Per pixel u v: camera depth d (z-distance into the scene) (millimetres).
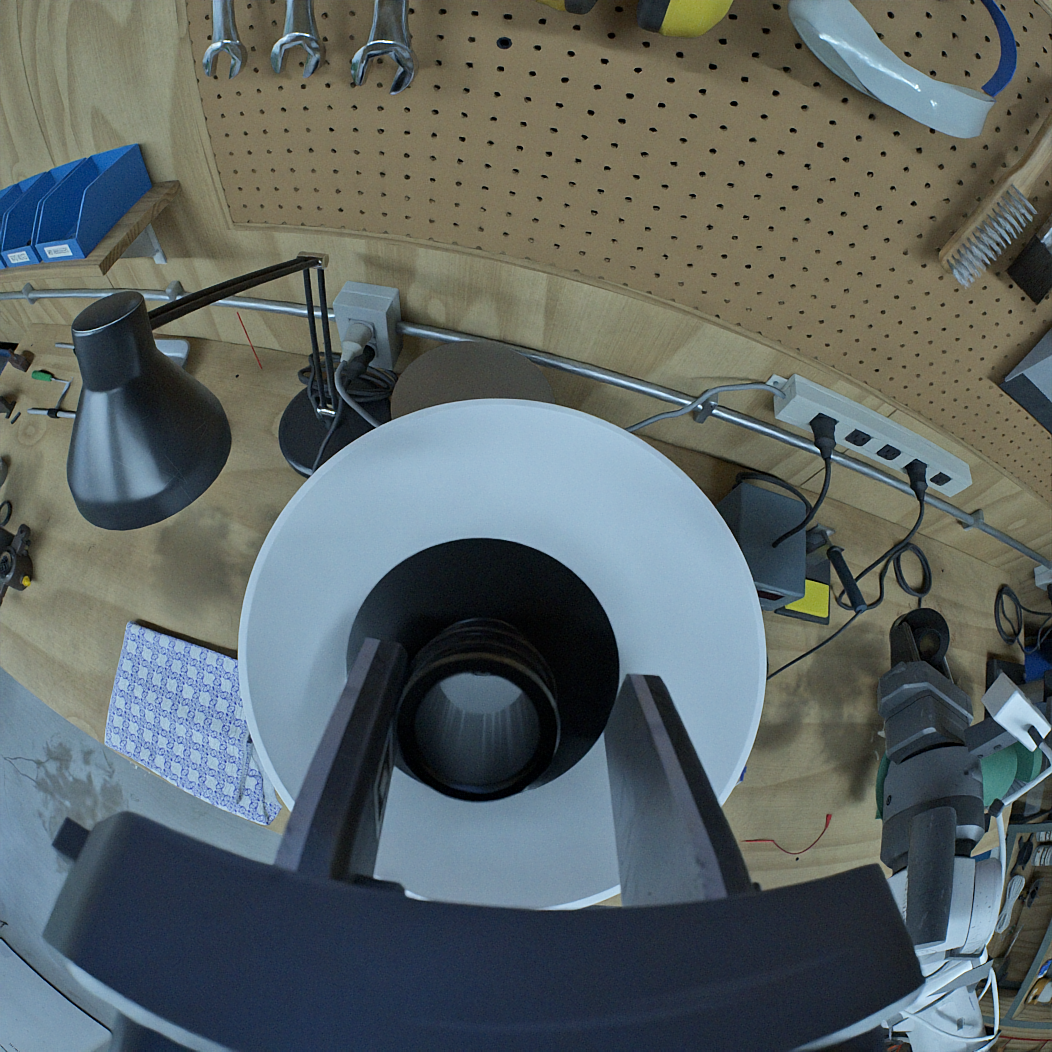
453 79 287
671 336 550
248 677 233
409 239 462
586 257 448
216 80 265
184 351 682
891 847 227
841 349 455
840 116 231
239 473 637
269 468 646
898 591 720
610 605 497
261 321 657
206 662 528
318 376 583
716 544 311
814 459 685
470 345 550
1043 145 115
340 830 53
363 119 327
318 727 326
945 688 291
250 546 605
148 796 1129
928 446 549
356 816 57
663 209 374
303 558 306
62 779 1051
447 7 221
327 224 451
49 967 615
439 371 532
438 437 327
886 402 497
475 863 280
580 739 110
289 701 286
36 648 487
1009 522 639
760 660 274
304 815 54
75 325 188
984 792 416
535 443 349
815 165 282
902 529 769
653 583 404
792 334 462
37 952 626
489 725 105
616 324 555
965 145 187
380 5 195
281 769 226
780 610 657
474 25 236
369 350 605
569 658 110
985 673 691
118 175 325
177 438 258
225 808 476
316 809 55
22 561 496
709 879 53
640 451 316
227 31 193
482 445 350
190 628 554
